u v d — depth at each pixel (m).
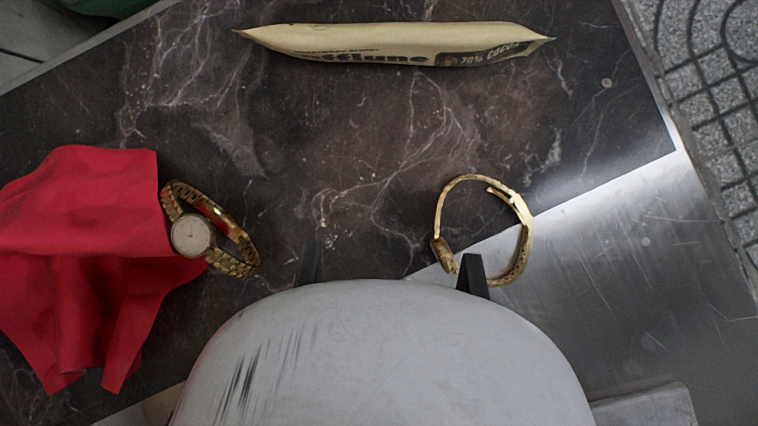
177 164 0.330
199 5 0.320
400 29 0.256
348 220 0.327
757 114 1.072
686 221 0.317
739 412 0.326
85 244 0.262
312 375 0.074
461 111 0.317
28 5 0.625
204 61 0.323
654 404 0.317
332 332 0.080
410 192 0.324
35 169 0.335
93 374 0.346
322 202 0.327
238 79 0.323
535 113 0.315
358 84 0.319
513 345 0.084
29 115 0.332
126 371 0.295
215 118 0.326
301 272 0.112
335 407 0.069
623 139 0.314
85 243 0.262
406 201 0.324
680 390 0.316
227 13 0.319
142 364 0.343
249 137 0.326
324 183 0.326
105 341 0.321
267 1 0.318
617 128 0.314
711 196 1.091
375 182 0.324
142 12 0.323
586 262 0.323
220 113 0.325
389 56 0.278
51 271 0.306
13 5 0.596
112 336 0.328
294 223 0.329
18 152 0.334
